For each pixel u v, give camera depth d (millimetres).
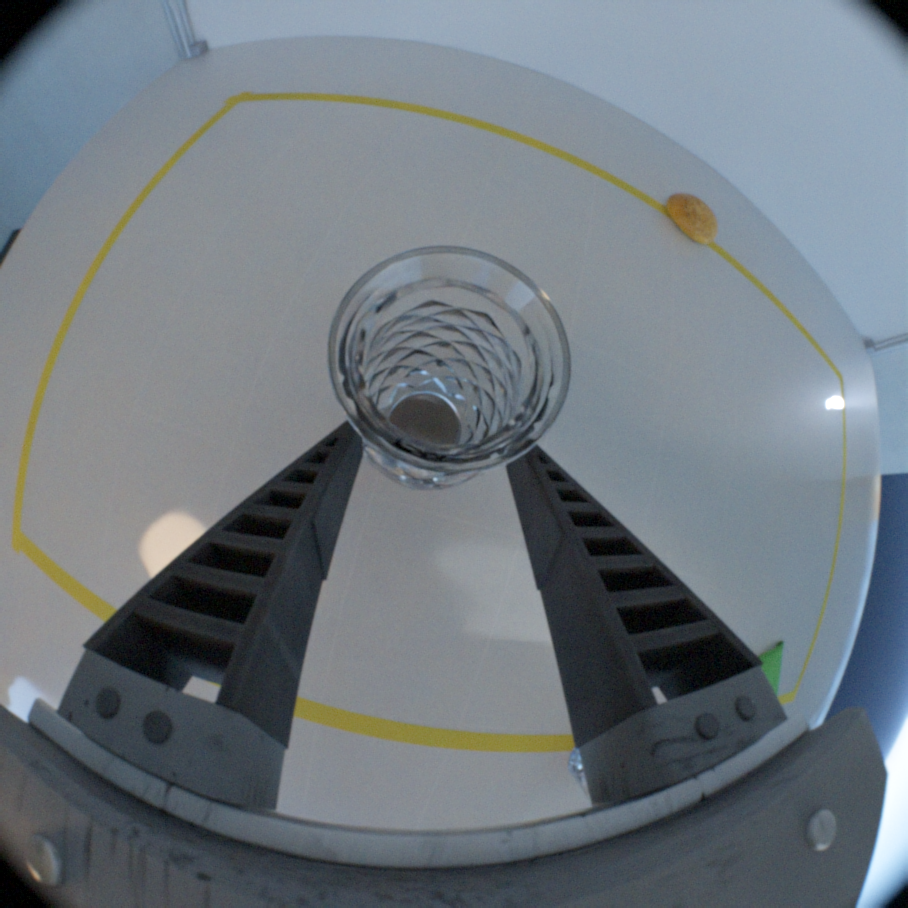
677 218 283
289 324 212
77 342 168
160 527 182
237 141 208
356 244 225
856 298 375
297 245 216
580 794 225
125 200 178
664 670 52
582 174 276
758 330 311
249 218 209
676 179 314
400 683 208
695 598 54
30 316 147
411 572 216
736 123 242
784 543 295
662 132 329
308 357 213
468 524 225
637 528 250
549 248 256
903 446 867
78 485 165
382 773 196
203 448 194
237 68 207
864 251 272
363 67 242
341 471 84
